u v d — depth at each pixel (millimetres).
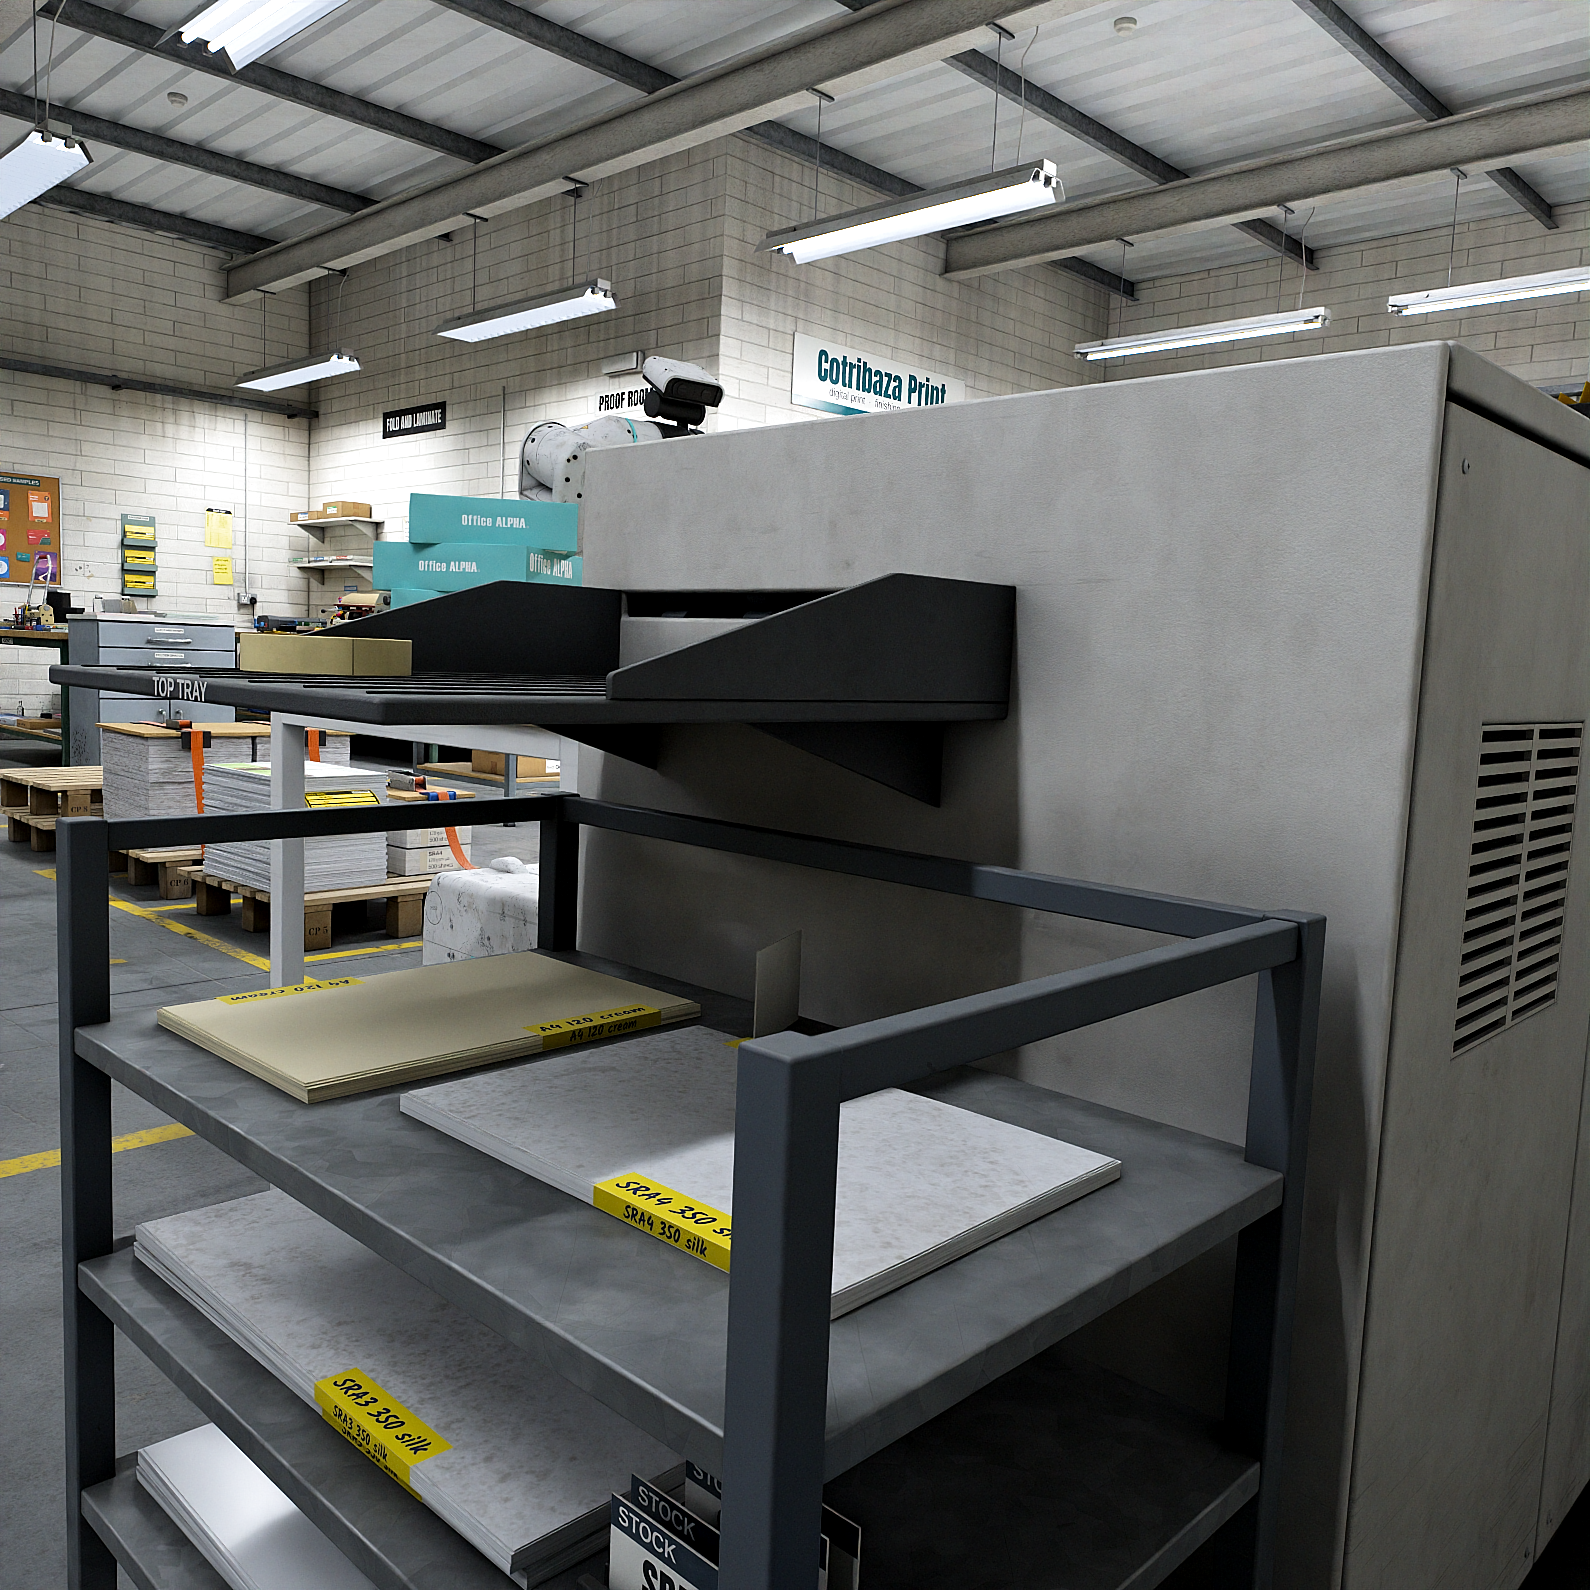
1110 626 820
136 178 8944
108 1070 831
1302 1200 718
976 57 6524
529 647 1084
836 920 989
